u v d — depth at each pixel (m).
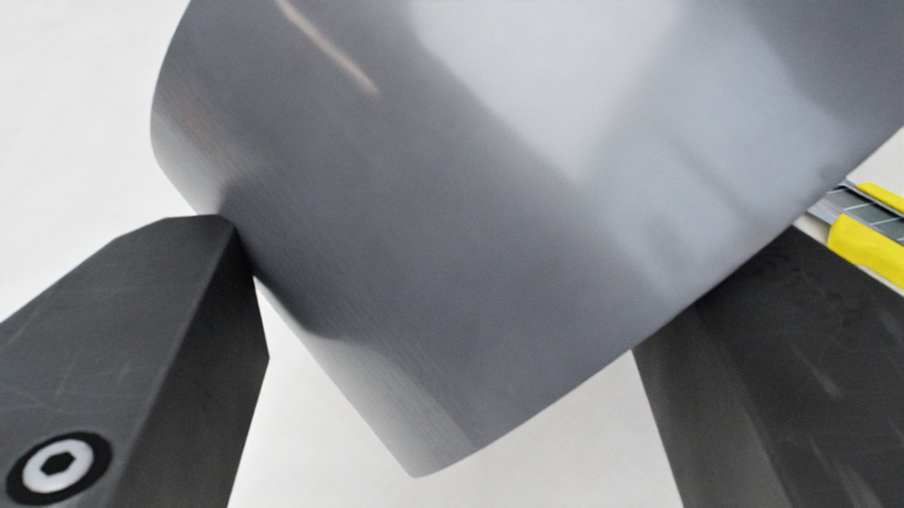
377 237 0.085
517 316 0.080
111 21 0.411
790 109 0.073
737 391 0.071
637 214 0.074
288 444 0.250
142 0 0.420
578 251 0.076
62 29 0.410
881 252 0.262
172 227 0.102
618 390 0.251
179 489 0.078
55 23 0.415
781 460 0.064
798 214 0.072
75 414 0.072
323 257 0.091
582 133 0.075
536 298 0.079
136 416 0.071
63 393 0.075
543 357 0.080
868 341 0.077
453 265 0.082
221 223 0.102
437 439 0.094
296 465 0.245
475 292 0.081
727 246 0.073
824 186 0.072
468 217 0.079
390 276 0.086
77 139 0.354
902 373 0.073
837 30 0.075
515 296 0.079
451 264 0.082
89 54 0.394
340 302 0.093
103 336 0.082
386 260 0.086
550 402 0.081
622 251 0.075
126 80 0.378
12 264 0.310
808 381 0.072
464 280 0.081
